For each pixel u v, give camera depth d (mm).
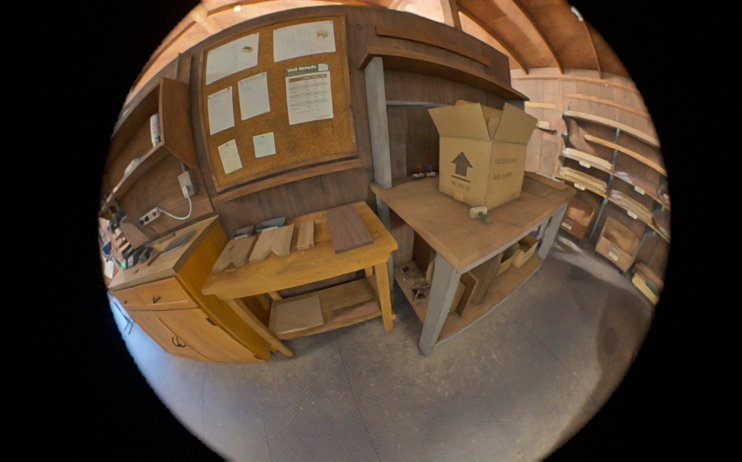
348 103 680
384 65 600
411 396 589
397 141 872
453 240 407
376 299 980
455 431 358
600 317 490
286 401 509
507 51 1180
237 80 416
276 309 896
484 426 333
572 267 1063
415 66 615
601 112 642
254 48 364
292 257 547
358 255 551
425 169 1012
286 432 327
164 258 304
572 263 1105
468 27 1108
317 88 598
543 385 387
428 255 1062
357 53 575
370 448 321
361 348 877
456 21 563
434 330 607
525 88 1638
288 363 739
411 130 868
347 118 719
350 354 839
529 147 2067
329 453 268
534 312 854
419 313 897
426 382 651
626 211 654
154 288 228
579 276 936
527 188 676
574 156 1221
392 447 326
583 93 771
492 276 752
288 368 708
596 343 357
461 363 713
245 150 594
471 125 430
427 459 237
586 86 661
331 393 606
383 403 563
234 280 433
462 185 580
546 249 1026
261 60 418
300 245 578
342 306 929
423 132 897
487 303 870
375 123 691
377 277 700
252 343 605
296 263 518
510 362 618
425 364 751
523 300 976
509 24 721
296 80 542
